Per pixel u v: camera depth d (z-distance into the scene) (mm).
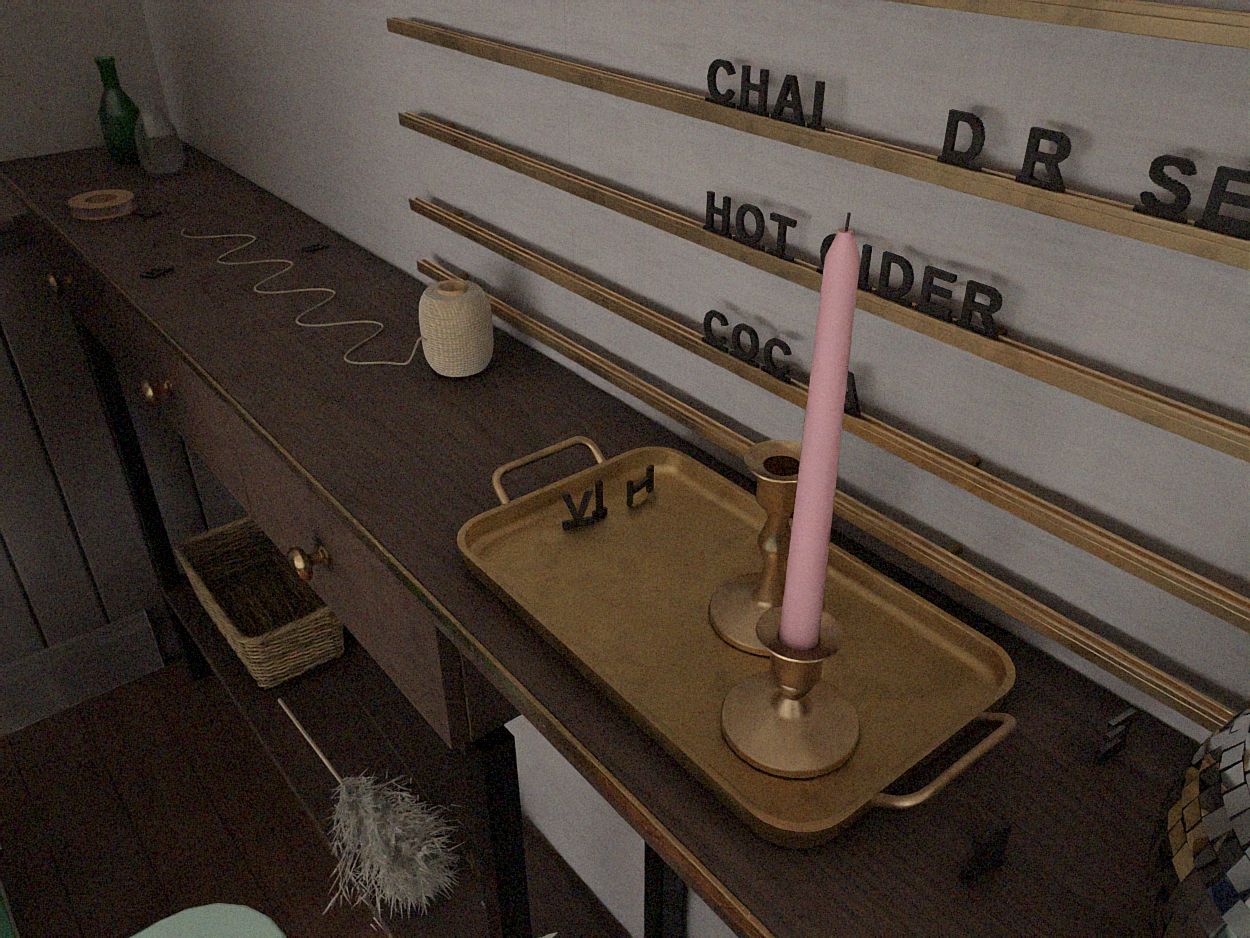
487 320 950
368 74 1105
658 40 734
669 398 840
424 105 1033
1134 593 584
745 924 495
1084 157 520
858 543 746
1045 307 566
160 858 1752
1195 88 469
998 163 558
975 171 542
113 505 1950
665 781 562
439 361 951
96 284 1342
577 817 1370
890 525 690
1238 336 491
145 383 1173
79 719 2025
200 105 1580
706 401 835
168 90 1680
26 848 1774
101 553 1975
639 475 818
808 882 508
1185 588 528
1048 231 549
